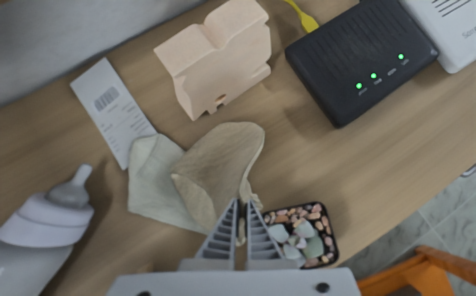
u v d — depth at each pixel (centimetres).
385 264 101.5
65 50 37.0
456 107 43.8
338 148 40.0
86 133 36.4
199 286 12.7
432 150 40.9
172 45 28.7
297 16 47.4
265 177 37.4
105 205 33.1
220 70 32.9
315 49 42.1
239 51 32.8
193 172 32.8
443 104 43.8
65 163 34.5
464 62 43.0
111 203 33.3
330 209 36.5
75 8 33.6
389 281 87.2
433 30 44.6
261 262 15.6
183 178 34.7
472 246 106.0
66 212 28.3
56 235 27.5
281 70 43.7
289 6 48.0
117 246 31.5
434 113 43.2
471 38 44.5
